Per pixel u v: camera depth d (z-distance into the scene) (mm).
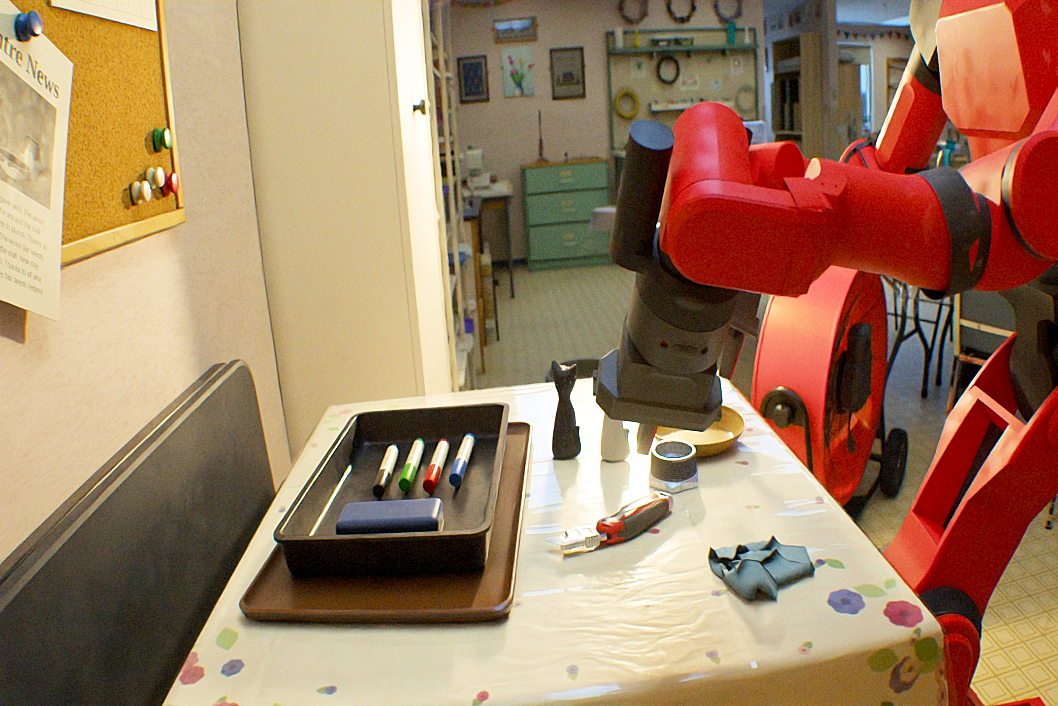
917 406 2988
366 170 1397
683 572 700
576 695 556
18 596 500
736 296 525
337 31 1326
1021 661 1483
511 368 4012
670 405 613
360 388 1507
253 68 1330
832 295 1869
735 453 937
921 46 861
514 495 870
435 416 1032
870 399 2296
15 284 592
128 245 869
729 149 481
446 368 2064
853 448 2100
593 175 6398
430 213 1888
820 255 454
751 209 441
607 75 6556
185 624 804
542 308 5267
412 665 605
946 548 760
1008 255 438
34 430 641
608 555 743
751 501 815
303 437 1525
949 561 764
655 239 541
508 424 1060
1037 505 723
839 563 678
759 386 1949
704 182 456
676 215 459
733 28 6393
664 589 678
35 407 645
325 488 871
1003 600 1704
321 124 1368
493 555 749
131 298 873
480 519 813
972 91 693
